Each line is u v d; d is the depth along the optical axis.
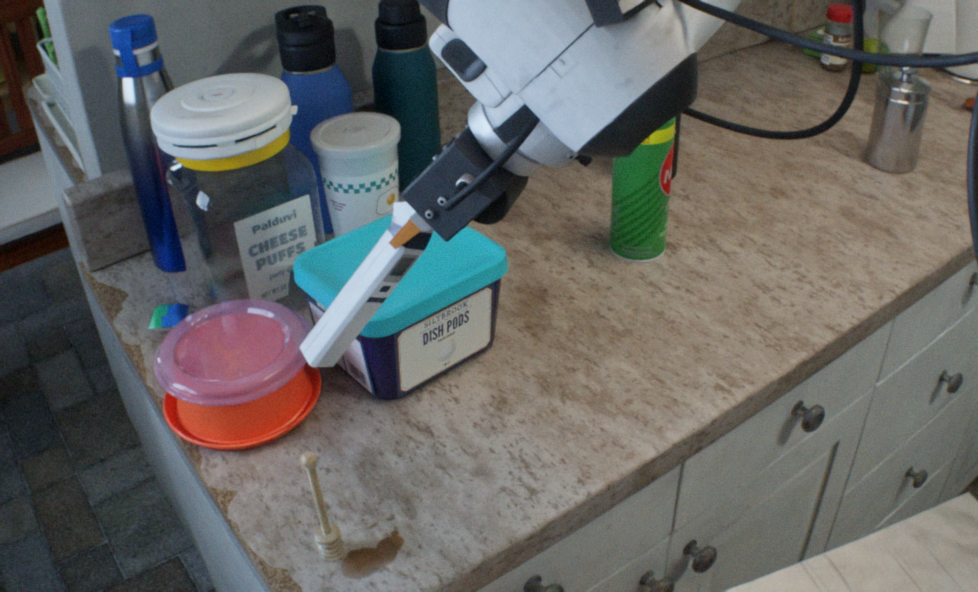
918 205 1.132
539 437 0.805
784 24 1.650
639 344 0.911
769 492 1.055
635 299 0.975
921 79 1.157
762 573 1.182
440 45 0.595
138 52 0.898
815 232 1.080
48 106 1.495
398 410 0.839
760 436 0.963
